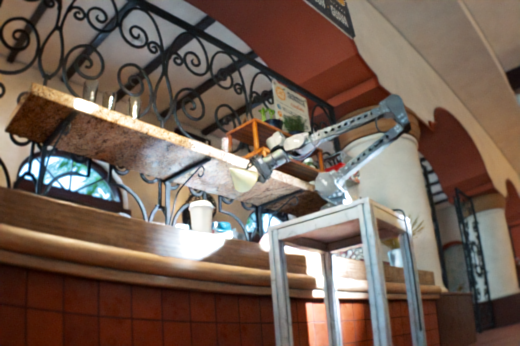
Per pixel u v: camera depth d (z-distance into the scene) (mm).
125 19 4039
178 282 1265
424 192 3757
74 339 994
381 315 1142
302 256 1768
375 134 3848
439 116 5402
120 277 1127
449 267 10557
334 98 3888
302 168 2587
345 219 1305
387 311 1163
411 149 3867
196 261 1325
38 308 952
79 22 3973
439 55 5330
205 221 1601
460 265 10351
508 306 5808
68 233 1069
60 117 1547
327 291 1645
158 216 5236
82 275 1049
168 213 2104
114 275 1115
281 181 2300
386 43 4319
